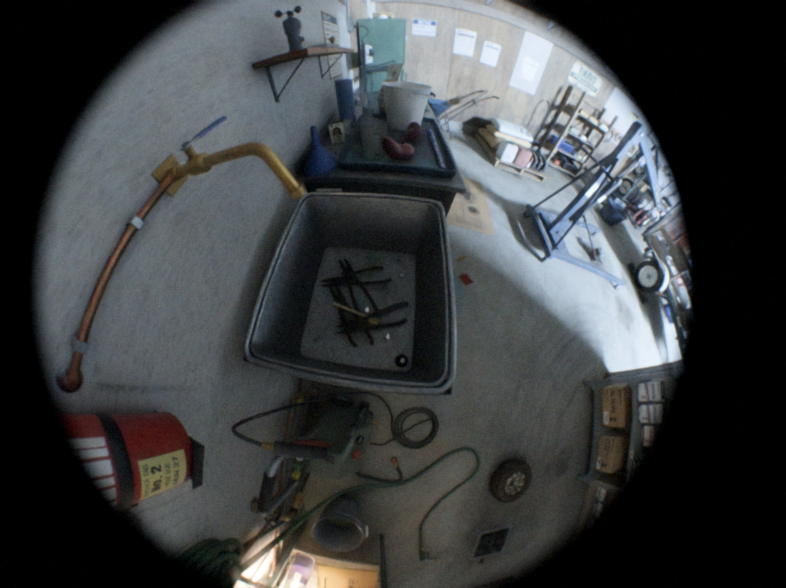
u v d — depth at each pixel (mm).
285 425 787
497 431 902
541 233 1375
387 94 641
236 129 328
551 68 966
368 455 925
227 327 435
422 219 639
